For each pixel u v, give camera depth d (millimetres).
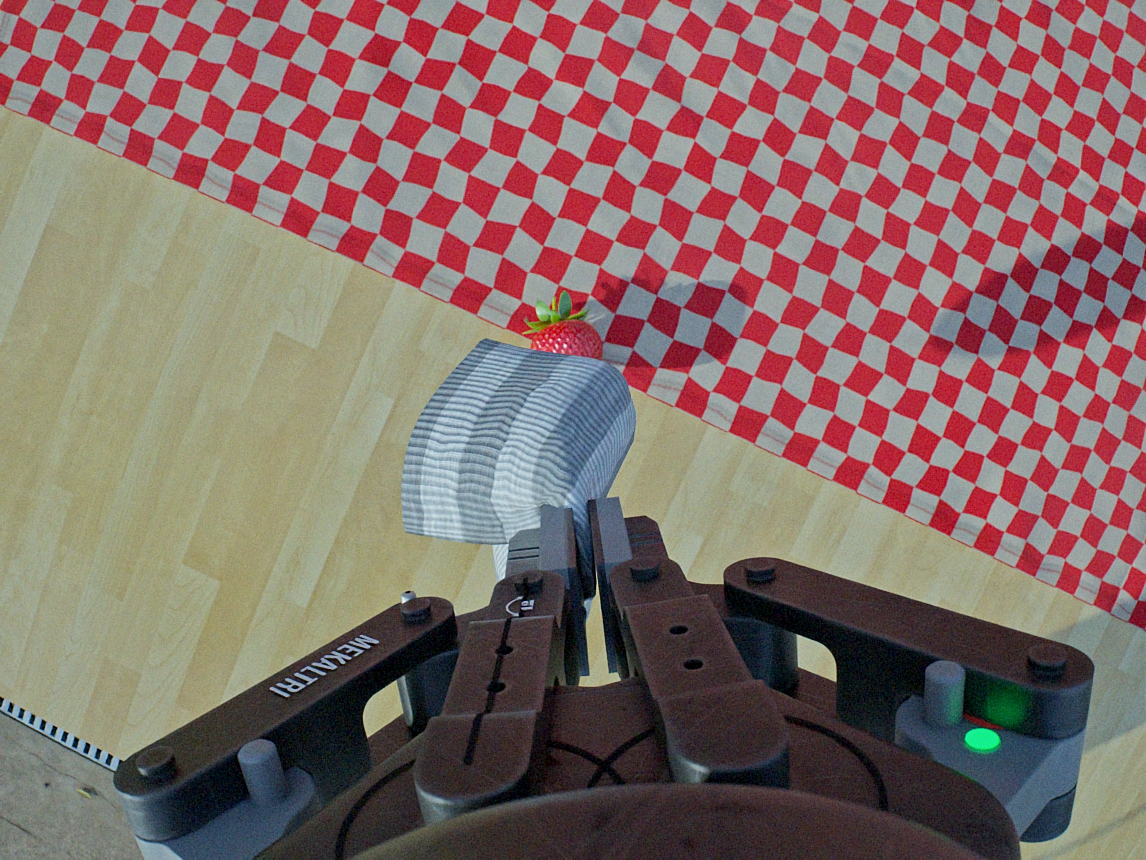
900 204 441
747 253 439
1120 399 457
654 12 425
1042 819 96
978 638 106
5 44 408
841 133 436
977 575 462
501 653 110
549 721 102
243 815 100
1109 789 482
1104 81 440
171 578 440
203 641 444
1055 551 463
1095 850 486
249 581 442
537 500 183
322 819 89
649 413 445
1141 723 478
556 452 183
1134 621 470
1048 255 447
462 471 196
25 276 422
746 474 450
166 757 99
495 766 83
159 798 94
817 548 456
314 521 441
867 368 447
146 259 424
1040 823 96
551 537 163
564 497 178
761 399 446
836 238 440
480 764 83
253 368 432
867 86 434
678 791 51
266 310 430
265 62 418
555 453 183
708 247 438
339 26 418
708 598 118
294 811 100
